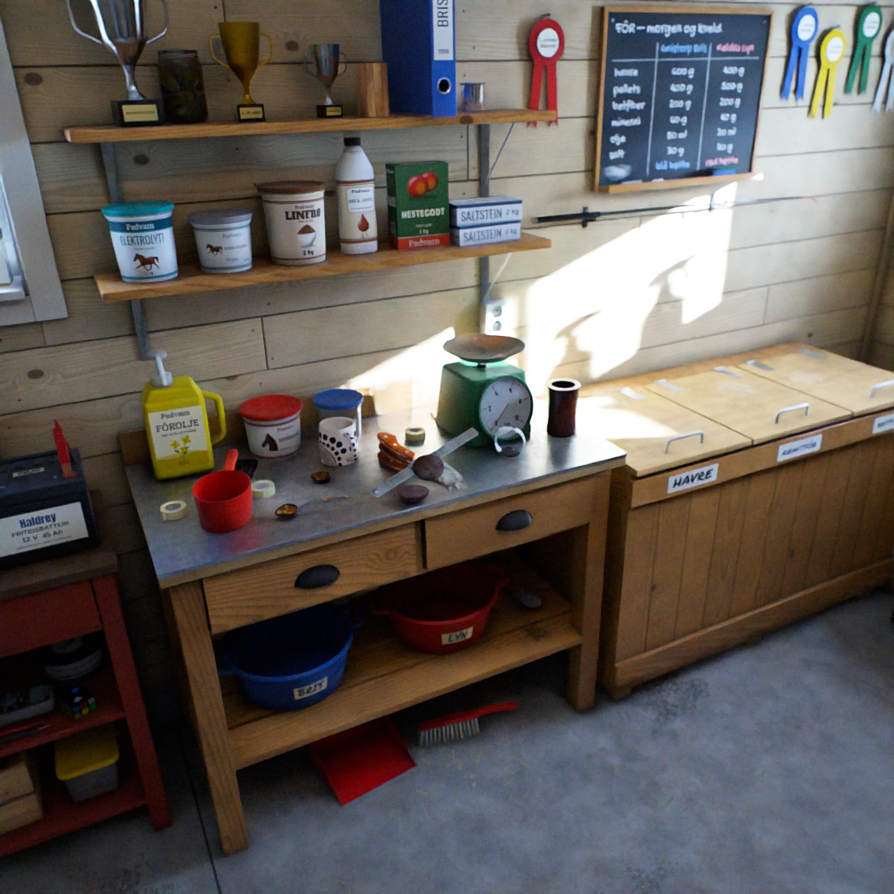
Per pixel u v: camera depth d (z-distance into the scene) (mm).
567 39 2128
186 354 1980
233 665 1960
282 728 1949
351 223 1912
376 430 2170
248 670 2137
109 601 1729
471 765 2193
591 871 1895
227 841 1930
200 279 1736
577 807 2061
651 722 2325
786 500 2391
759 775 2143
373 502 1803
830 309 3009
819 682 2463
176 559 1603
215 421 2055
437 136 2065
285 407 1995
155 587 2175
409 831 2005
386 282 2151
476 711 2283
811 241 2828
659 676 2501
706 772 2155
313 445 2089
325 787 2134
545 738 2277
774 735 2271
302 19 1818
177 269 1772
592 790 2109
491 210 2021
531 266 2340
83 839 2002
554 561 2503
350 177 1869
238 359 2045
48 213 1734
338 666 2024
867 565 2739
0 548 1651
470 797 2096
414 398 2300
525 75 2112
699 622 2420
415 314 2226
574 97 2200
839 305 3024
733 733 2280
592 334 2537
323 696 2028
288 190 1762
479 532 1912
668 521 2183
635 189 2323
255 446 1995
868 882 1856
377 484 1882
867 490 2569
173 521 1742
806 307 2944
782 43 2452
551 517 2001
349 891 1859
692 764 2181
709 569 2349
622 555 2161
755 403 2420
